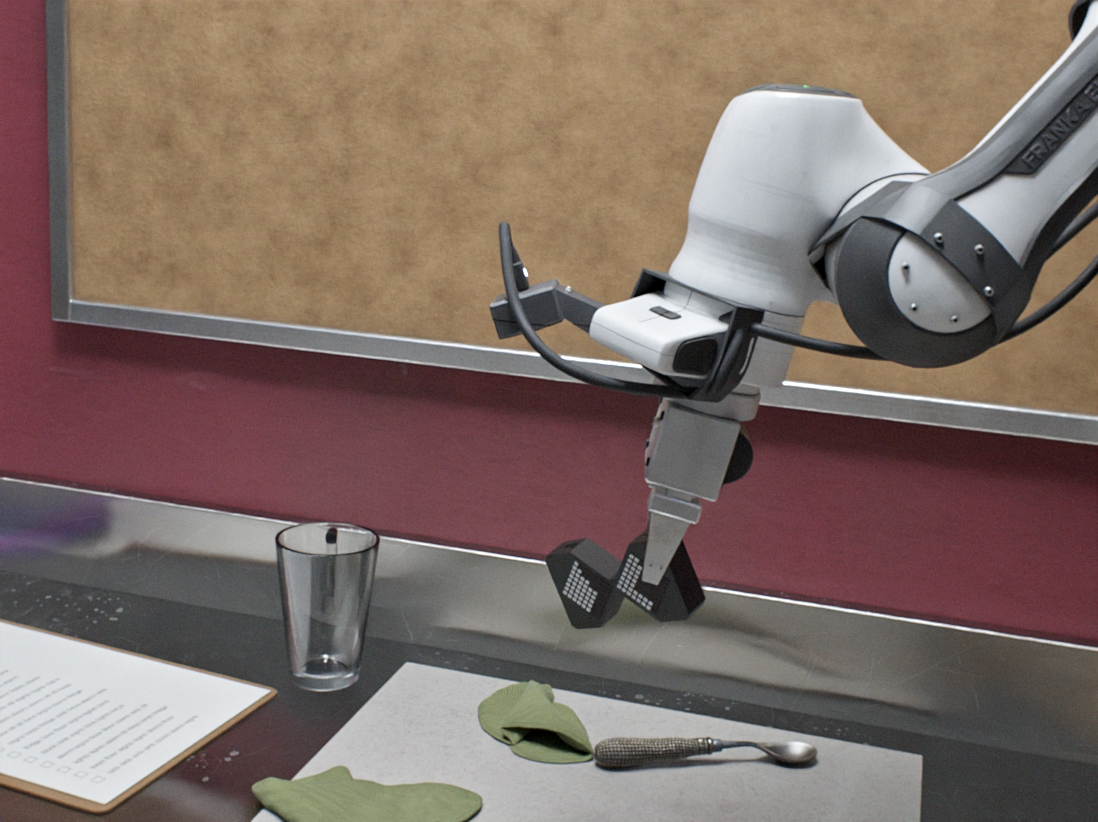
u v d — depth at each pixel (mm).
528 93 1151
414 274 1213
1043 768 1109
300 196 1229
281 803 958
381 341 1226
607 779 1042
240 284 1264
